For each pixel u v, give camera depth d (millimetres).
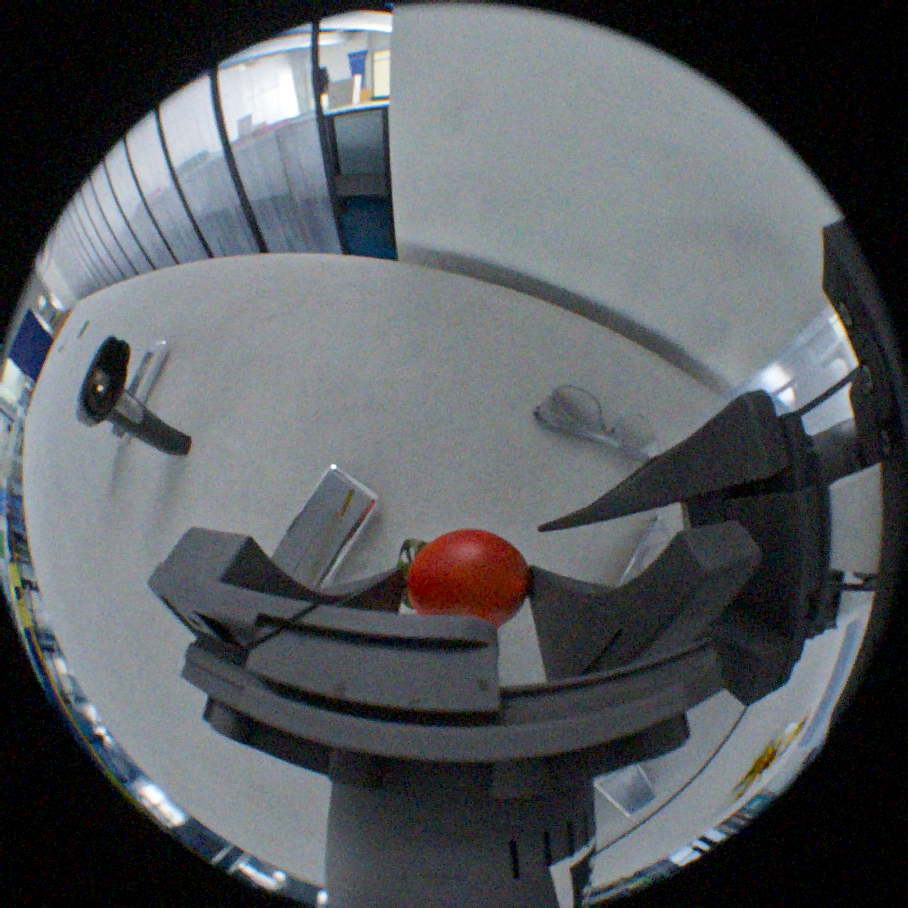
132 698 120
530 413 268
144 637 167
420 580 134
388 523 233
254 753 148
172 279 335
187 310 301
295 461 243
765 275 145
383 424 258
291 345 278
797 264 86
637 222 209
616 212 211
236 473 236
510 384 276
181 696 154
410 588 140
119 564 188
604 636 60
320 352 276
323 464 244
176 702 148
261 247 712
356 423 257
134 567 192
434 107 138
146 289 338
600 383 283
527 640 211
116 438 211
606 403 277
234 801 98
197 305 304
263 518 227
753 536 58
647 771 153
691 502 111
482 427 260
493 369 280
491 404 268
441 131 173
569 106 100
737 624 53
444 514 238
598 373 287
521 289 385
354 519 208
